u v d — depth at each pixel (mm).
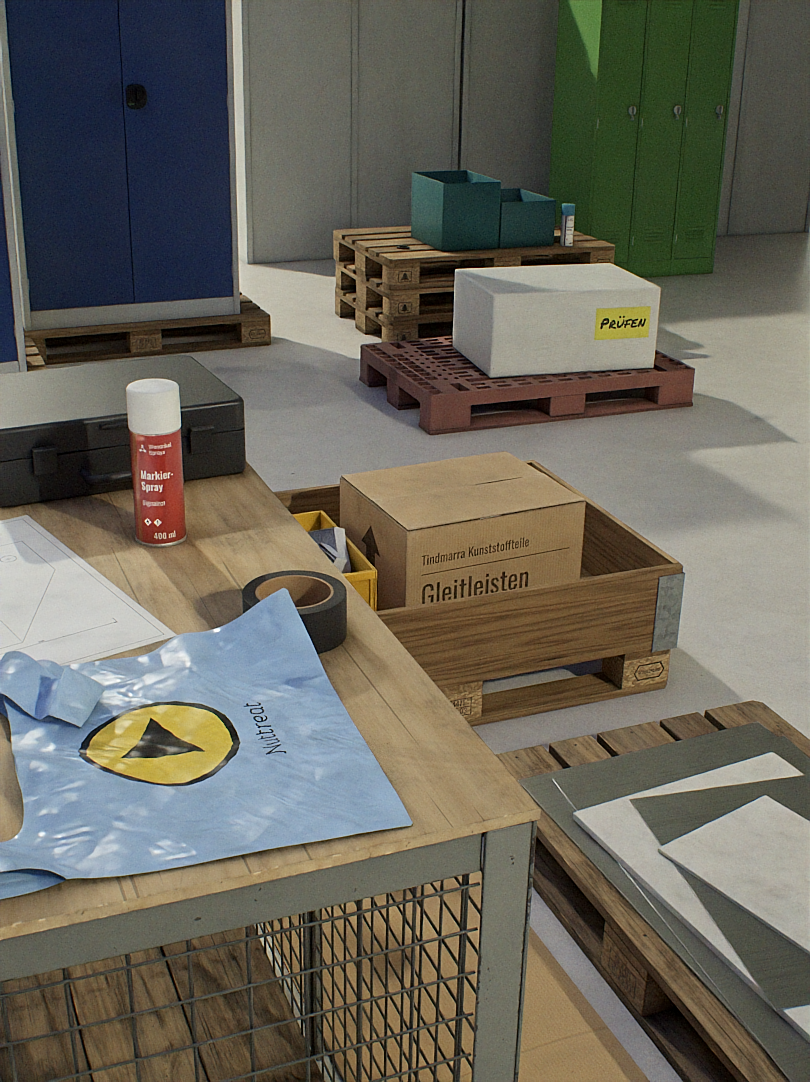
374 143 8076
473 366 5472
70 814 1114
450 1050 2190
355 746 1227
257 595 1418
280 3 7554
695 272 8031
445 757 1223
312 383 5750
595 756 2778
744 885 2333
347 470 4758
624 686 3286
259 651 1371
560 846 2488
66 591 1531
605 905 2330
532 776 2705
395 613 2952
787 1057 1987
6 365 5158
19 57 5506
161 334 6103
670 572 3205
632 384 5393
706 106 7637
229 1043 2022
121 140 5790
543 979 2351
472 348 5471
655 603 3223
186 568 1598
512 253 6317
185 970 2170
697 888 2337
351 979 2344
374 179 8162
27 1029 2037
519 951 1208
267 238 8050
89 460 1790
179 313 6179
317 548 1660
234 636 1387
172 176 5932
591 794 2635
